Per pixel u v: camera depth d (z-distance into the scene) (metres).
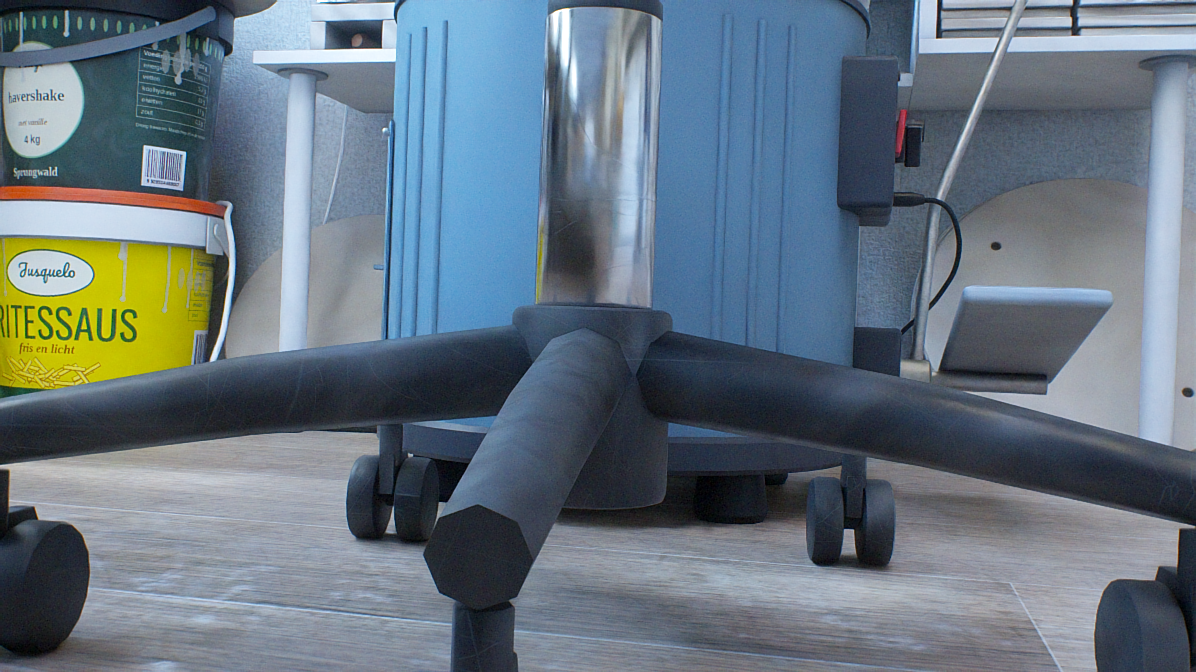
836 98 0.824
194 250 1.379
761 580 0.613
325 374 0.446
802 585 0.605
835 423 0.429
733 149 0.766
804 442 0.444
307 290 1.299
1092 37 1.069
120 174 1.315
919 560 0.685
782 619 0.531
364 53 1.231
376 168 1.548
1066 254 1.266
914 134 0.884
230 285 1.358
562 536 0.720
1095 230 1.272
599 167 0.459
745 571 0.635
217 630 0.477
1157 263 1.089
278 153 1.581
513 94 0.770
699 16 0.757
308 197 1.294
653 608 0.543
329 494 0.854
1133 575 0.664
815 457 0.810
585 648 0.471
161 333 1.348
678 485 0.976
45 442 0.426
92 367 1.306
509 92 0.772
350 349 0.456
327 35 1.251
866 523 0.646
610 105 0.459
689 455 0.756
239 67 1.594
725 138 0.761
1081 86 1.218
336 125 1.561
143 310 1.328
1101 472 0.395
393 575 0.592
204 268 1.404
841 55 0.828
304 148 1.288
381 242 1.506
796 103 0.791
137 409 0.431
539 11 0.763
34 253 1.294
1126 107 1.316
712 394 0.445
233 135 1.596
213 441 1.175
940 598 0.586
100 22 1.294
